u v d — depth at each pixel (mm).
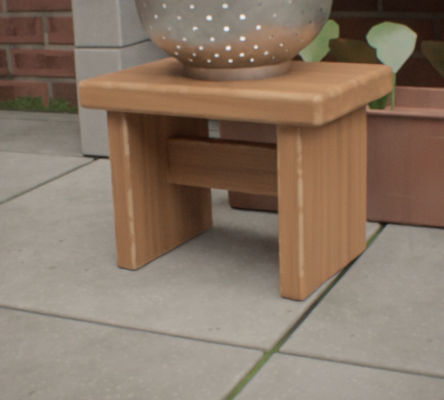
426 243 1230
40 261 1225
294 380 880
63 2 2117
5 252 1265
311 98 972
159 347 963
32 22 2166
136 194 1157
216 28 1013
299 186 1022
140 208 1168
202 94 1038
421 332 970
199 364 922
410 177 1272
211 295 1091
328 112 989
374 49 1253
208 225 1315
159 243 1213
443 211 1268
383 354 926
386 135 1266
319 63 1176
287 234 1045
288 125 1010
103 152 1749
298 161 1015
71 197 1508
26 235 1331
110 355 949
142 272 1172
